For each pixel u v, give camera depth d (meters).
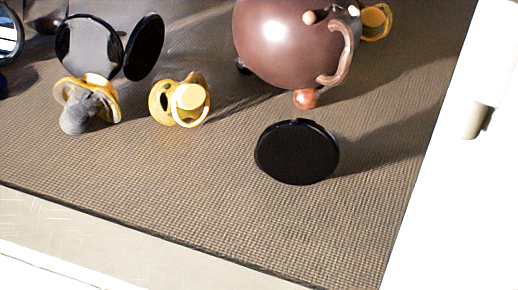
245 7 0.687
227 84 0.738
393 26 0.909
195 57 0.769
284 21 0.666
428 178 0.417
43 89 0.677
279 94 0.739
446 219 0.425
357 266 0.562
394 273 0.451
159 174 0.609
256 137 0.674
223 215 0.582
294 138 0.591
